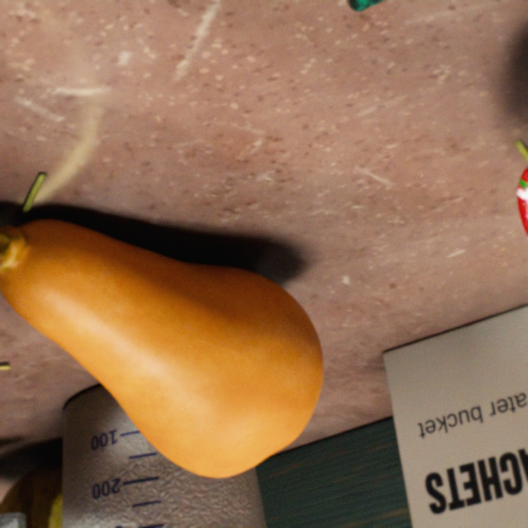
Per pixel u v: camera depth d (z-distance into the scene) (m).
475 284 0.452
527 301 0.477
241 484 0.488
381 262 0.419
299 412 0.372
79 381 0.490
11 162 0.319
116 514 0.468
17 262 0.335
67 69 0.283
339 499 0.611
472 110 0.329
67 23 0.267
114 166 0.329
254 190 0.354
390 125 0.330
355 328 0.478
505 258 0.432
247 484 0.492
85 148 0.318
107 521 0.468
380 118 0.325
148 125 0.312
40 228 0.340
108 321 0.343
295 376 0.368
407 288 0.445
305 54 0.291
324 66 0.298
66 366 0.471
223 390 0.358
